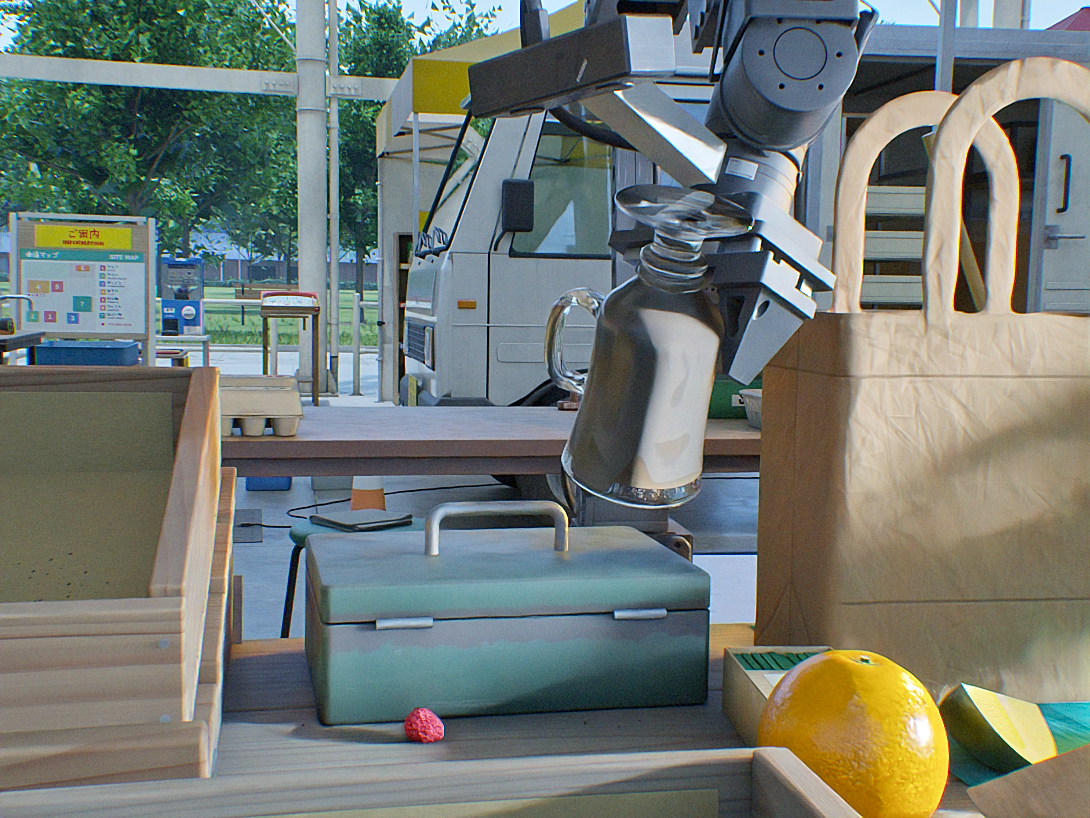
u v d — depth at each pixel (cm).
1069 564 79.9
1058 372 78.7
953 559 78.5
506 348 510.7
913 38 529.0
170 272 1056.1
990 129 90.0
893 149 679.3
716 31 70.7
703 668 78.0
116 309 777.4
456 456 213.5
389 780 49.1
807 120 67.6
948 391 77.5
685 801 51.2
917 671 78.7
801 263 69.5
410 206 1124.8
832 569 77.4
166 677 54.2
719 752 52.1
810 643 80.7
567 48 64.1
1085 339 78.8
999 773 68.3
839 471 76.8
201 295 1061.2
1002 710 68.5
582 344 516.3
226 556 75.4
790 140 69.9
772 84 66.4
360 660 73.4
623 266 118.6
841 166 88.3
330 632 72.9
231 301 1166.2
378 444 210.9
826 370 77.8
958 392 77.6
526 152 510.1
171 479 65.1
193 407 75.1
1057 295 546.6
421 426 232.5
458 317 506.5
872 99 674.8
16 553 72.1
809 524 80.6
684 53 905.6
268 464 212.9
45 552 72.4
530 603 75.3
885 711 55.4
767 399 87.1
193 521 60.5
